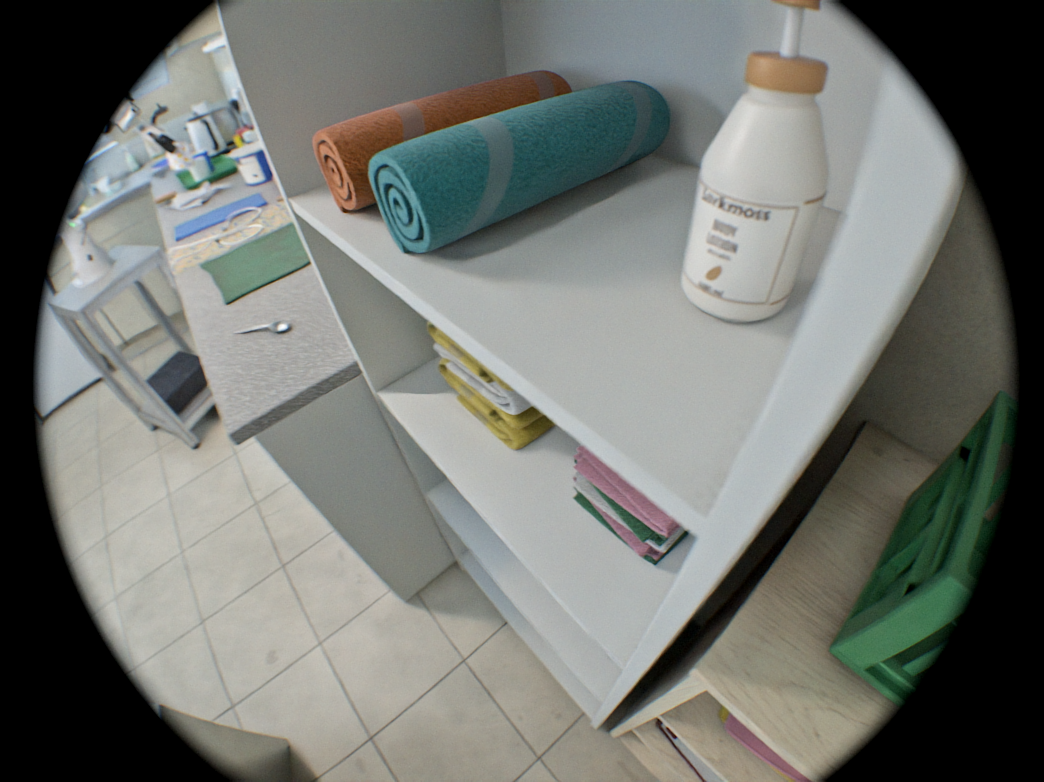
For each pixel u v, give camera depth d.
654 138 0.423
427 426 0.705
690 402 0.233
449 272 0.348
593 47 0.486
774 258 0.233
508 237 0.382
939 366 0.382
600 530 0.559
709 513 0.188
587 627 0.478
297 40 0.423
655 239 0.360
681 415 0.228
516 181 0.338
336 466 0.853
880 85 0.295
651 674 1.132
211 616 1.308
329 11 0.426
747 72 0.197
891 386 0.434
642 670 0.384
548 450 0.653
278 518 1.565
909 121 0.063
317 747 1.042
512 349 0.276
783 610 0.346
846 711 0.282
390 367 0.764
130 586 1.377
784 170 0.202
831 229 0.357
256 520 1.563
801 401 0.115
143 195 1.976
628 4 0.423
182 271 1.094
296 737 1.059
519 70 0.594
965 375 0.363
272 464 1.746
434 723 1.085
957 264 0.326
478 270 0.347
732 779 0.463
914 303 0.375
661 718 0.531
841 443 0.521
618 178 0.459
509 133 0.331
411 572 1.260
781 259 0.234
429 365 0.810
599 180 0.459
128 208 1.952
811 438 0.118
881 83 0.293
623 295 0.307
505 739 1.049
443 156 0.305
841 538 0.383
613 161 0.406
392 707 1.117
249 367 0.773
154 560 1.455
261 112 0.441
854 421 0.492
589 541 0.550
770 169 0.204
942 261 0.336
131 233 2.023
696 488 0.197
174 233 1.312
